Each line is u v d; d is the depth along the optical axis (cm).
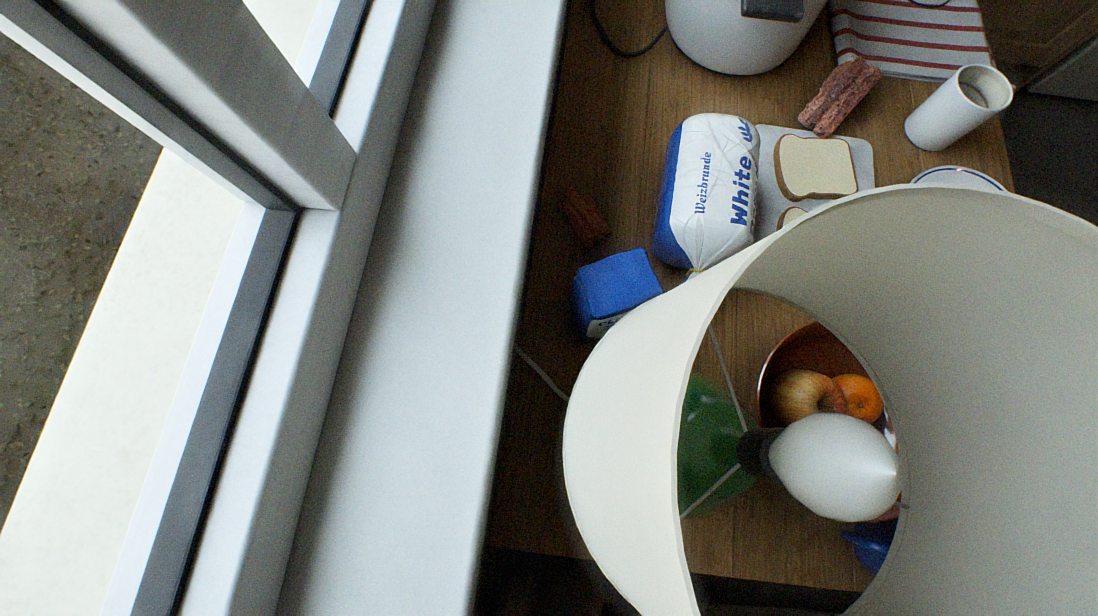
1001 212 15.3
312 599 26.9
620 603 93.8
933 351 25.4
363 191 31.3
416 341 31.6
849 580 48.2
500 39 39.5
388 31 33.2
